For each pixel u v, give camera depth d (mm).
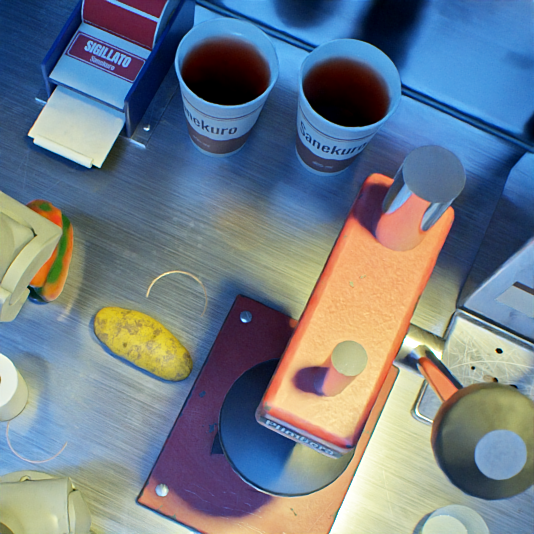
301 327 462
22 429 781
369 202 477
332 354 406
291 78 866
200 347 802
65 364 795
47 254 637
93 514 767
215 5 878
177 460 767
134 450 780
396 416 794
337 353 406
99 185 834
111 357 798
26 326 802
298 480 586
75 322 804
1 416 758
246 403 595
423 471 784
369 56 750
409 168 411
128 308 809
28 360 795
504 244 722
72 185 834
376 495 778
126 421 786
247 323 796
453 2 724
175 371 768
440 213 423
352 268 468
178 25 814
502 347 807
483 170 851
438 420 277
